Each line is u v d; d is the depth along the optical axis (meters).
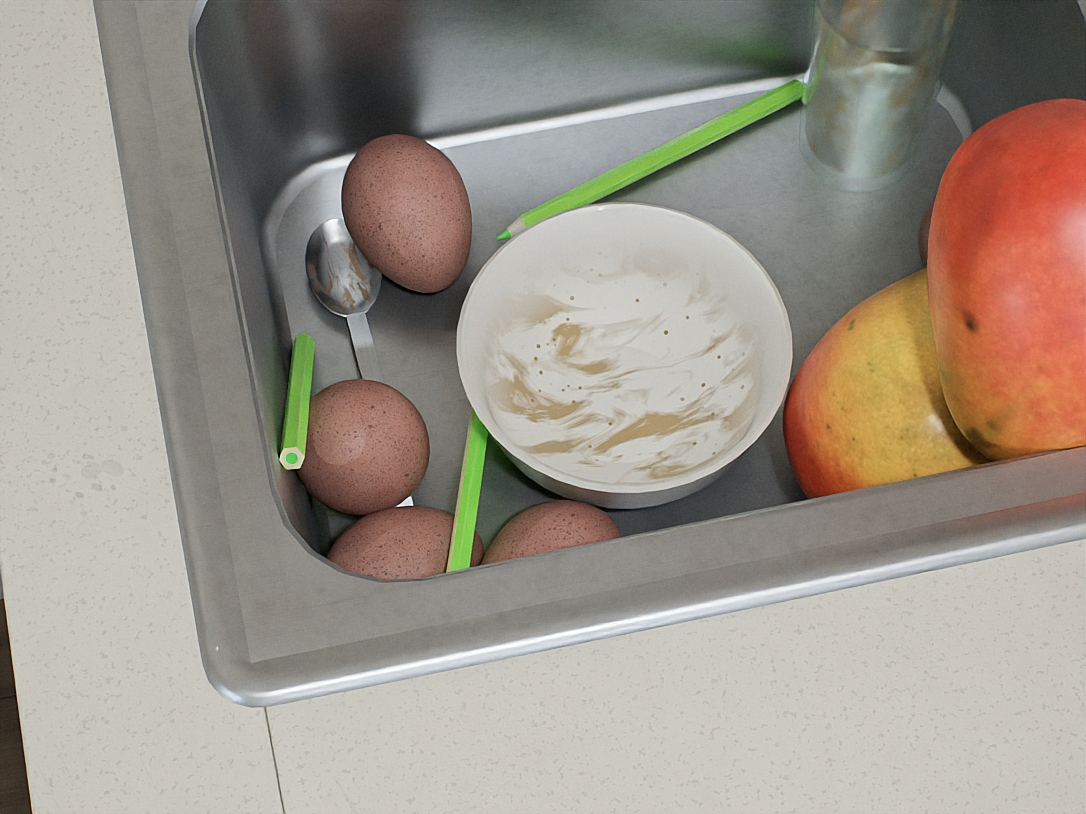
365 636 0.898
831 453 1.015
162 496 0.928
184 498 0.924
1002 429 0.936
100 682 0.892
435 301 1.143
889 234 1.160
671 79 1.188
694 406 1.106
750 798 0.869
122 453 0.937
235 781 0.873
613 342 1.123
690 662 0.895
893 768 0.874
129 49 1.025
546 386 1.110
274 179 1.164
